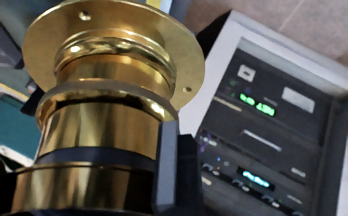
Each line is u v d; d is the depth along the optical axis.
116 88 0.134
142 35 0.159
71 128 0.129
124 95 0.135
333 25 1.156
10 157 0.693
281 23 1.236
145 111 0.141
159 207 0.089
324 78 1.167
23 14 0.416
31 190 0.105
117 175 0.108
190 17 1.399
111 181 0.106
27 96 0.640
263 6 1.210
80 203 0.100
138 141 0.131
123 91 0.134
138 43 0.156
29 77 0.563
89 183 0.104
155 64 0.161
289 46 1.245
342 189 0.951
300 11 1.165
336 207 0.923
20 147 0.617
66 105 0.137
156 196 0.090
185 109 0.951
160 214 0.084
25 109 0.285
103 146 0.123
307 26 1.201
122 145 0.126
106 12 0.147
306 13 1.162
